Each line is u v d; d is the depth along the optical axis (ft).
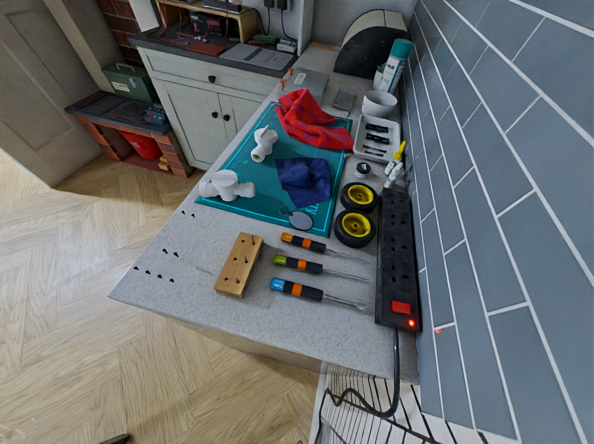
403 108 2.526
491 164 0.894
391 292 1.151
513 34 0.961
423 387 0.962
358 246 1.370
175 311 1.066
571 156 0.599
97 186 5.044
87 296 3.657
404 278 1.209
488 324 0.727
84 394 2.944
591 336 0.468
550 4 0.801
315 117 2.193
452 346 0.854
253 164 1.764
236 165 1.733
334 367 1.520
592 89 0.589
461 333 0.826
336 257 1.349
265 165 1.773
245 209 1.480
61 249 4.078
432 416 0.872
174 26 3.783
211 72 3.483
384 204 1.537
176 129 4.558
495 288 0.730
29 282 3.683
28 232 4.200
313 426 2.854
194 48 3.211
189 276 1.175
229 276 1.122
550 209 0.623
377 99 2.580
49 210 4.533
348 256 1.330
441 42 1.832
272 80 3.342
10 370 3.002
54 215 4.478
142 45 3.287
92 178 5.167
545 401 0.519
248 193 1.470
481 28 1.244
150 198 5.013
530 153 0.727
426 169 1.496
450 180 1.174
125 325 3.472
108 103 4.716
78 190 4.916
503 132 0.878
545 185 0.650
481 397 0.681
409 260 1.283
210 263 1.233
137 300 1.076
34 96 4.220
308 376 3.348
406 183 1.812
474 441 0.678
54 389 2.940
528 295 0.619
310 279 1.244
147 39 3.287
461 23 1.531
